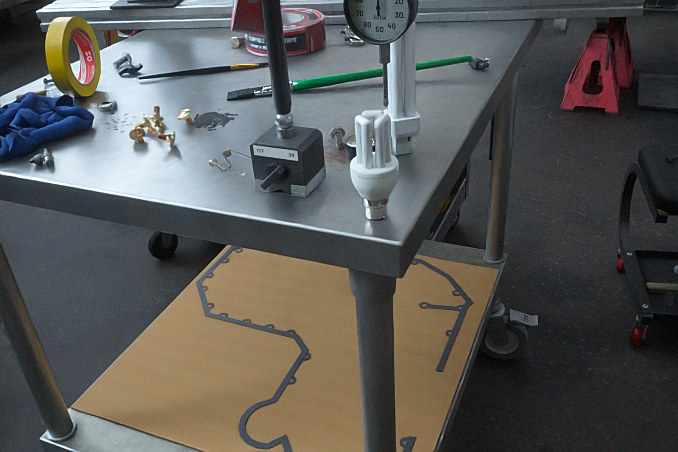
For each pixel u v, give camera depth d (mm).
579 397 1560
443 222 1857
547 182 2427
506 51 1044
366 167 608
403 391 1201
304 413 1170
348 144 747
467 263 1525
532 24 1161
